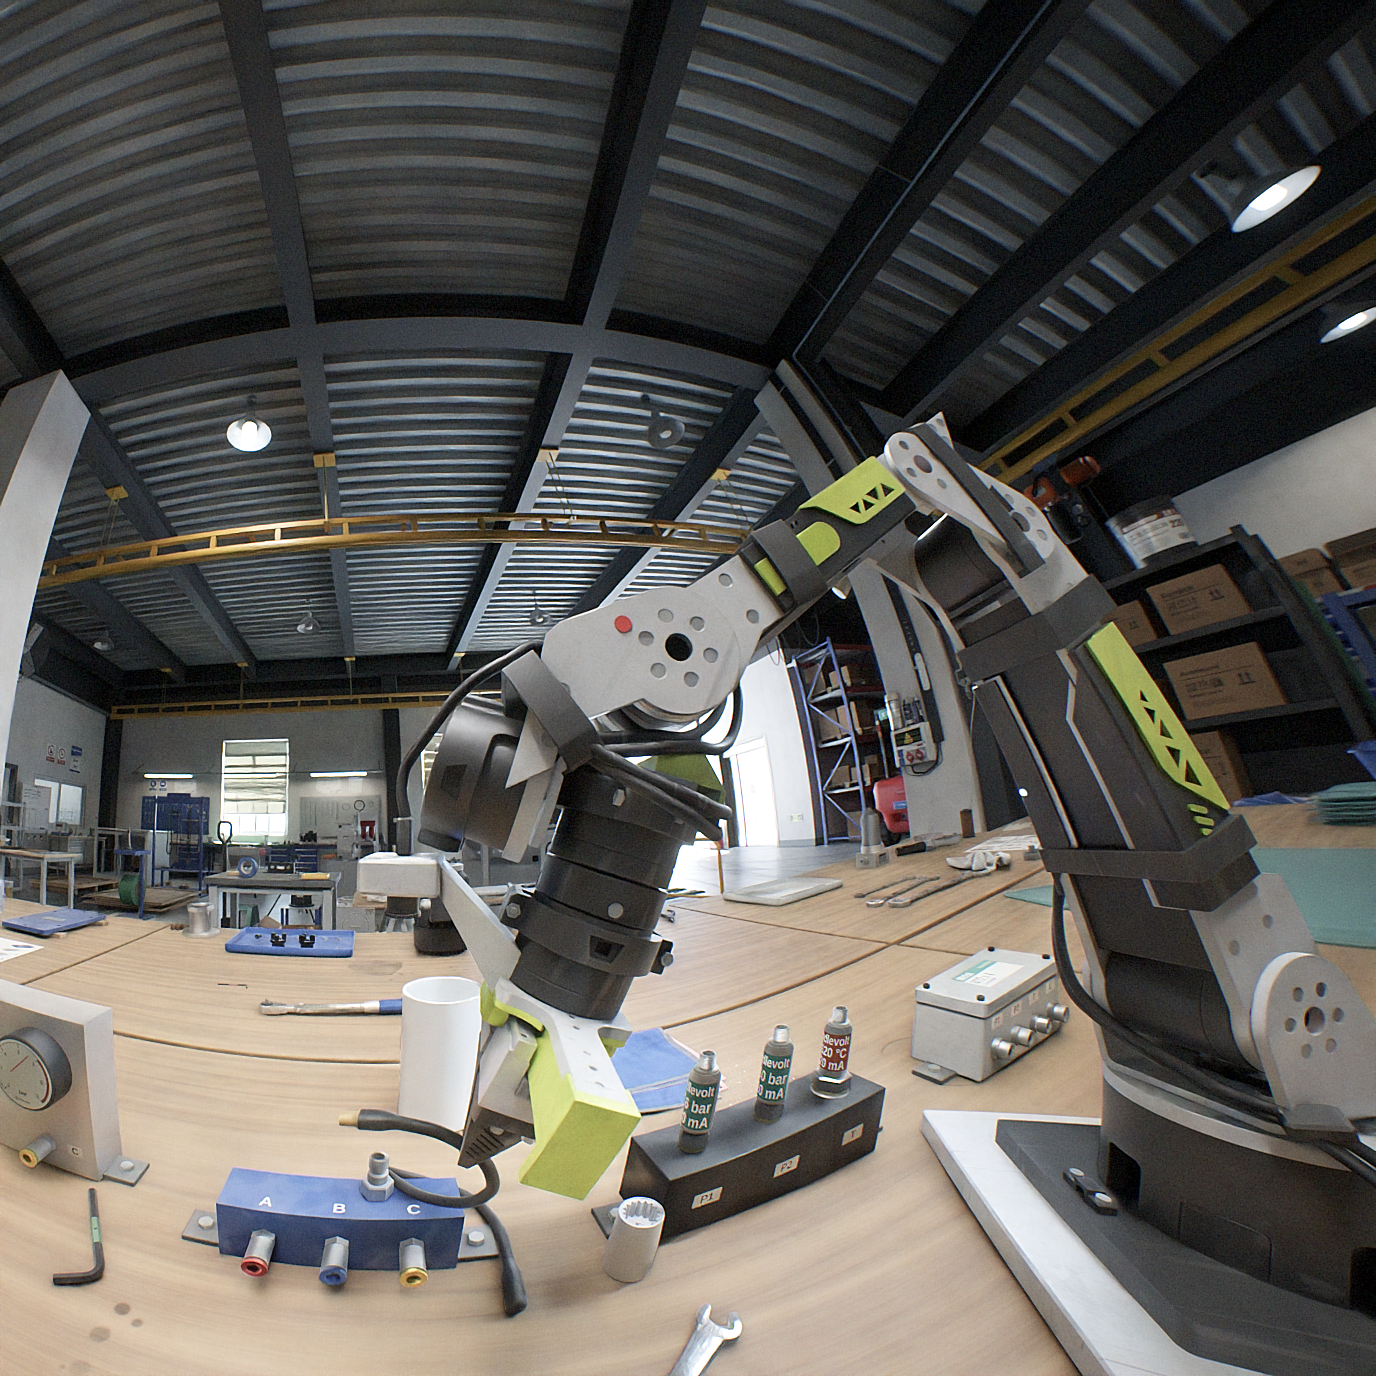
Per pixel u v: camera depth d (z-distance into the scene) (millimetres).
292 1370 85
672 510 4553
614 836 145
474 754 174
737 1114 159
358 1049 488
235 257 2503
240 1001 662
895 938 320
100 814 10717
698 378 2894
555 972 142
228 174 1830
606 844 146
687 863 6778
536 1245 148
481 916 170
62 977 689
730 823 7788
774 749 6391
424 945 925
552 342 2643
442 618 8721
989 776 896
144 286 2652
